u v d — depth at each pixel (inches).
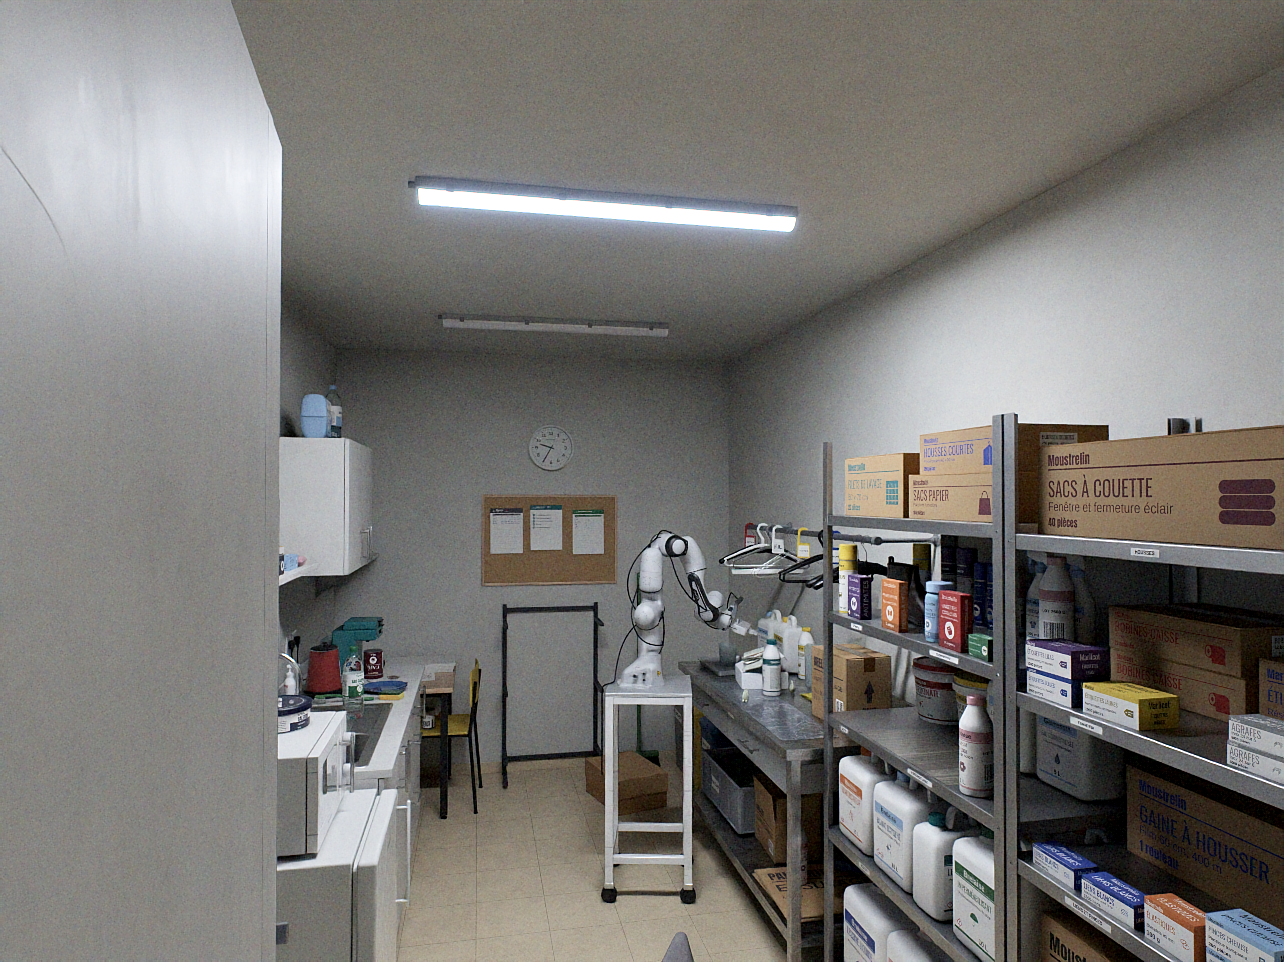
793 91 73.74
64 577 8.13
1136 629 70.70
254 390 18.45
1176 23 63.10
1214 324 75.34
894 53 67.41
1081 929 69.07
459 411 206.39
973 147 85.51
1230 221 73.78
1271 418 69.89
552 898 142.02
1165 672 67.87
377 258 125.57
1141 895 61.88
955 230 112.11
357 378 201.34
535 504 209.61
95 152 8.89
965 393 113.79
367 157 88.18
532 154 87.37
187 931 12.90
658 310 160.39
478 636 206.60
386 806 97.77
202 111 13.57
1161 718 60.66
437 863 155.53
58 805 8.02
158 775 11.31
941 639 85.44
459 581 205.80
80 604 8.54
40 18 7.53
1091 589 90.30
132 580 10.18
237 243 16.48
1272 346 69.83
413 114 78.25
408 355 203.97
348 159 88.71
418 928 132.10
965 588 100.80
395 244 118.59
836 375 154.78
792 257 124.82
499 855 159.02
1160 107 76.70
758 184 95.69
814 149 86.04
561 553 210.83
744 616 207.51
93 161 8.83
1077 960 67.72
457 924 133.35
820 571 161.64
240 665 17.02
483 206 95.72
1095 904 63.86
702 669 165.72
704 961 122.80
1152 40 65.45
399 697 140.46
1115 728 61.17
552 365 211.50
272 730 21.28
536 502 209.67
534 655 209.48
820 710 128.58
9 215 6.96
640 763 190.06
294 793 83.01
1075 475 67.83
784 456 180.87
